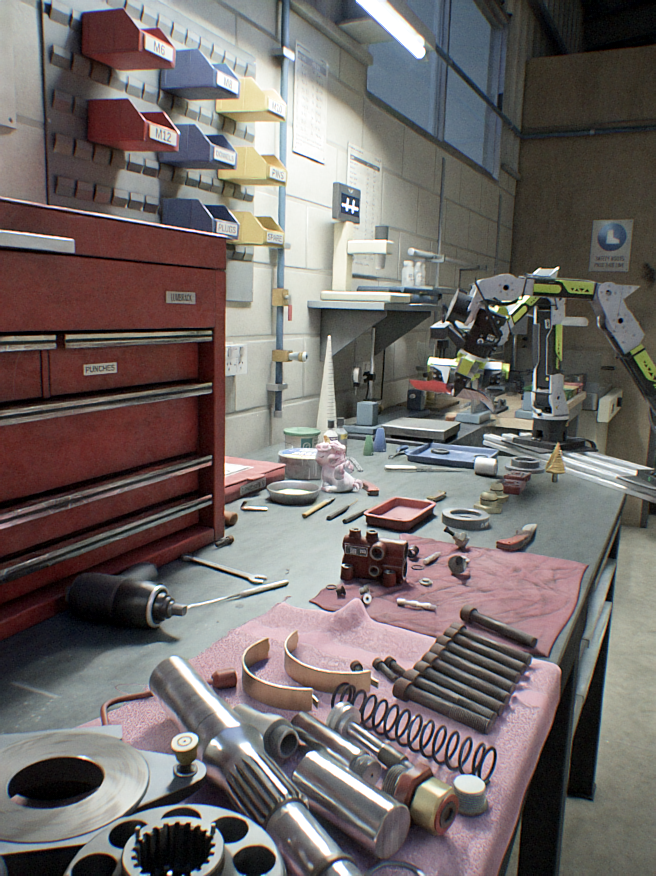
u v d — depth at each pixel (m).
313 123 2.250
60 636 0.890
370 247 2.338
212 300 1.181
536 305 1.980
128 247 0.996
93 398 0.972
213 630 0.919
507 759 0.668
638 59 4.289
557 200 4.587
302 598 1.028
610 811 1.989
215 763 0.589
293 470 1.733
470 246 3.920
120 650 0.859
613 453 4.660
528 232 4.688
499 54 4.174
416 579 1.107
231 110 1.779
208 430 1.230
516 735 0.706
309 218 2.299
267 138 2.039
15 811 0.506
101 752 0.579
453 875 0.528
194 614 0.964
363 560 1.092
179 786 0.550
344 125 2.451
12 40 1.273
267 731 0.649
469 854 0.550
